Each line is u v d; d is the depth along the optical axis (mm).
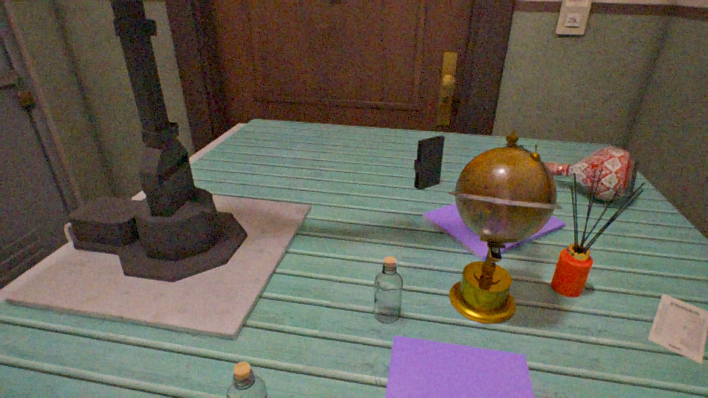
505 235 497
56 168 1563
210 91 1520
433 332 561
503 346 542
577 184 983
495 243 537
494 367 500
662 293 639
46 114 1492
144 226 635
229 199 863
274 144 1186
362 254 718
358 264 693
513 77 1322
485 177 487
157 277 625
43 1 1413
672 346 545
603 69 1267
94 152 1700
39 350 523
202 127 1581
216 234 704
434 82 1457
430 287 644
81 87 1602
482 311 585
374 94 1513
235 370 383
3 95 1350
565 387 488
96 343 535
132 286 616
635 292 641
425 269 684
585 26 1213
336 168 1043
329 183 966
